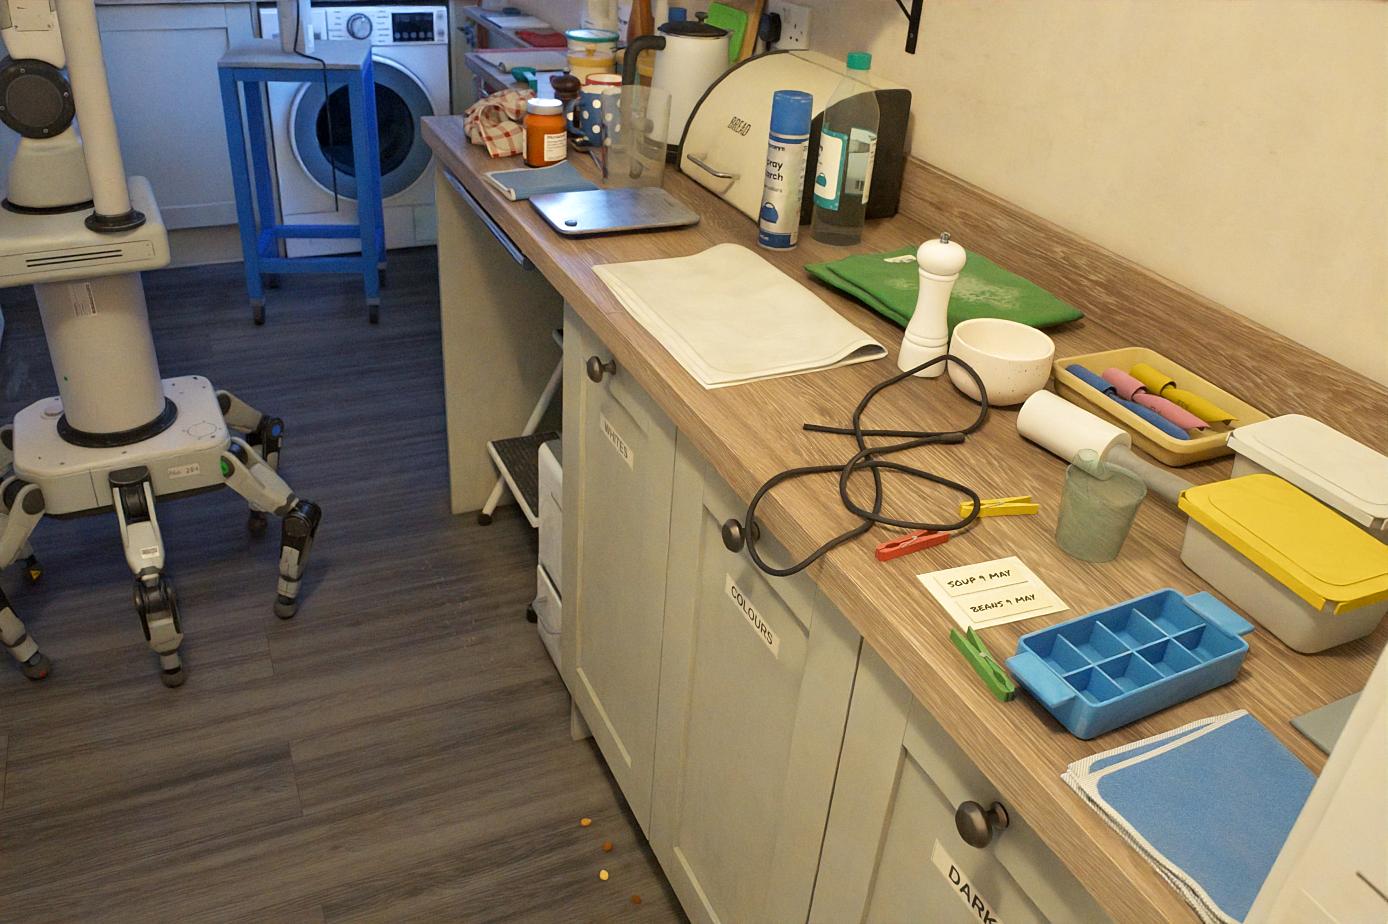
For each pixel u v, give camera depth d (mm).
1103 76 1349
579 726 1940
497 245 2263
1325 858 441
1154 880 650
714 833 1355
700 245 1559
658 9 2366
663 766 1466
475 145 1935
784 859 1156
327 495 2576
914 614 860
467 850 1732
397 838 1742
